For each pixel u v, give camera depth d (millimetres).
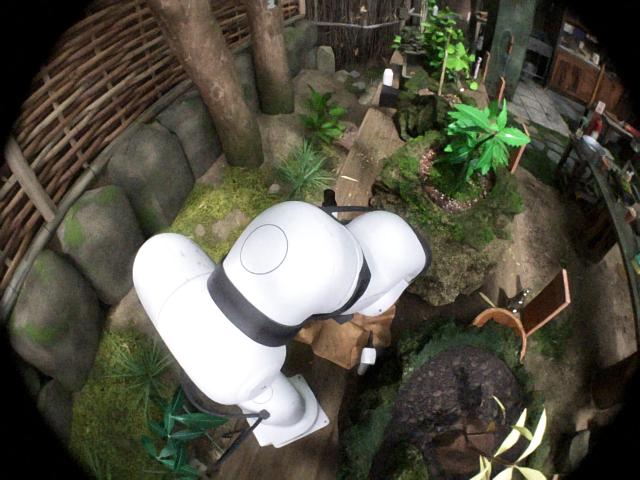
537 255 1598
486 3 3144
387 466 320
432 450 334
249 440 523
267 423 343
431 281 624
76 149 765
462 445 330
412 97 1009
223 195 1332
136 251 1040
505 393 373
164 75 1084
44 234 683
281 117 1703
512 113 2697
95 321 857
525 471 184
